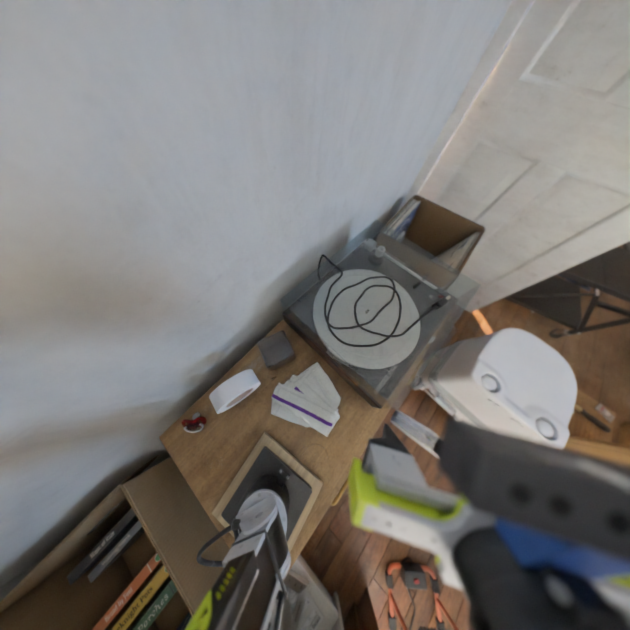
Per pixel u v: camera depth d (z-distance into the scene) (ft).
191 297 0.945
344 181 1.333
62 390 0.746
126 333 0.798
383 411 1.551
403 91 1.178
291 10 0.535
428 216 2.836
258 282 1.330
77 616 1.408
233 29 0.475
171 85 0.457
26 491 0.944
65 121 0.383
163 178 0.560
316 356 1.729
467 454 0.275
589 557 0.252
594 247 2.376
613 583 0.349
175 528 1.428
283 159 0.833
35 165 0.389
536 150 2.160
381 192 2.046
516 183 2.437
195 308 1.017
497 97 2.087
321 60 0.685
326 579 2.485
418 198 2.751
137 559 1.829
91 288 0.600
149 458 1.911
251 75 0.561
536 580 0.280
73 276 0.548
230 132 0.614
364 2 0.669
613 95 1.690
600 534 0.231
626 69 1.601
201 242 0.790
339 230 1.839
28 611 1.283
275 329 1.830
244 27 0.487
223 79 0.520
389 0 0.733
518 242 2.839
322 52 0.670
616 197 2.051
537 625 0.249
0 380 0.575
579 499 0.236
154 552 1.851
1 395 0.602
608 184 2.010
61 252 0.498
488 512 0.247
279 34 0.549
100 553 1.514
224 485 1.324
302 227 1.304
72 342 0.660
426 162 2.551
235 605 0.561
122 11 0.355
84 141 0.415
